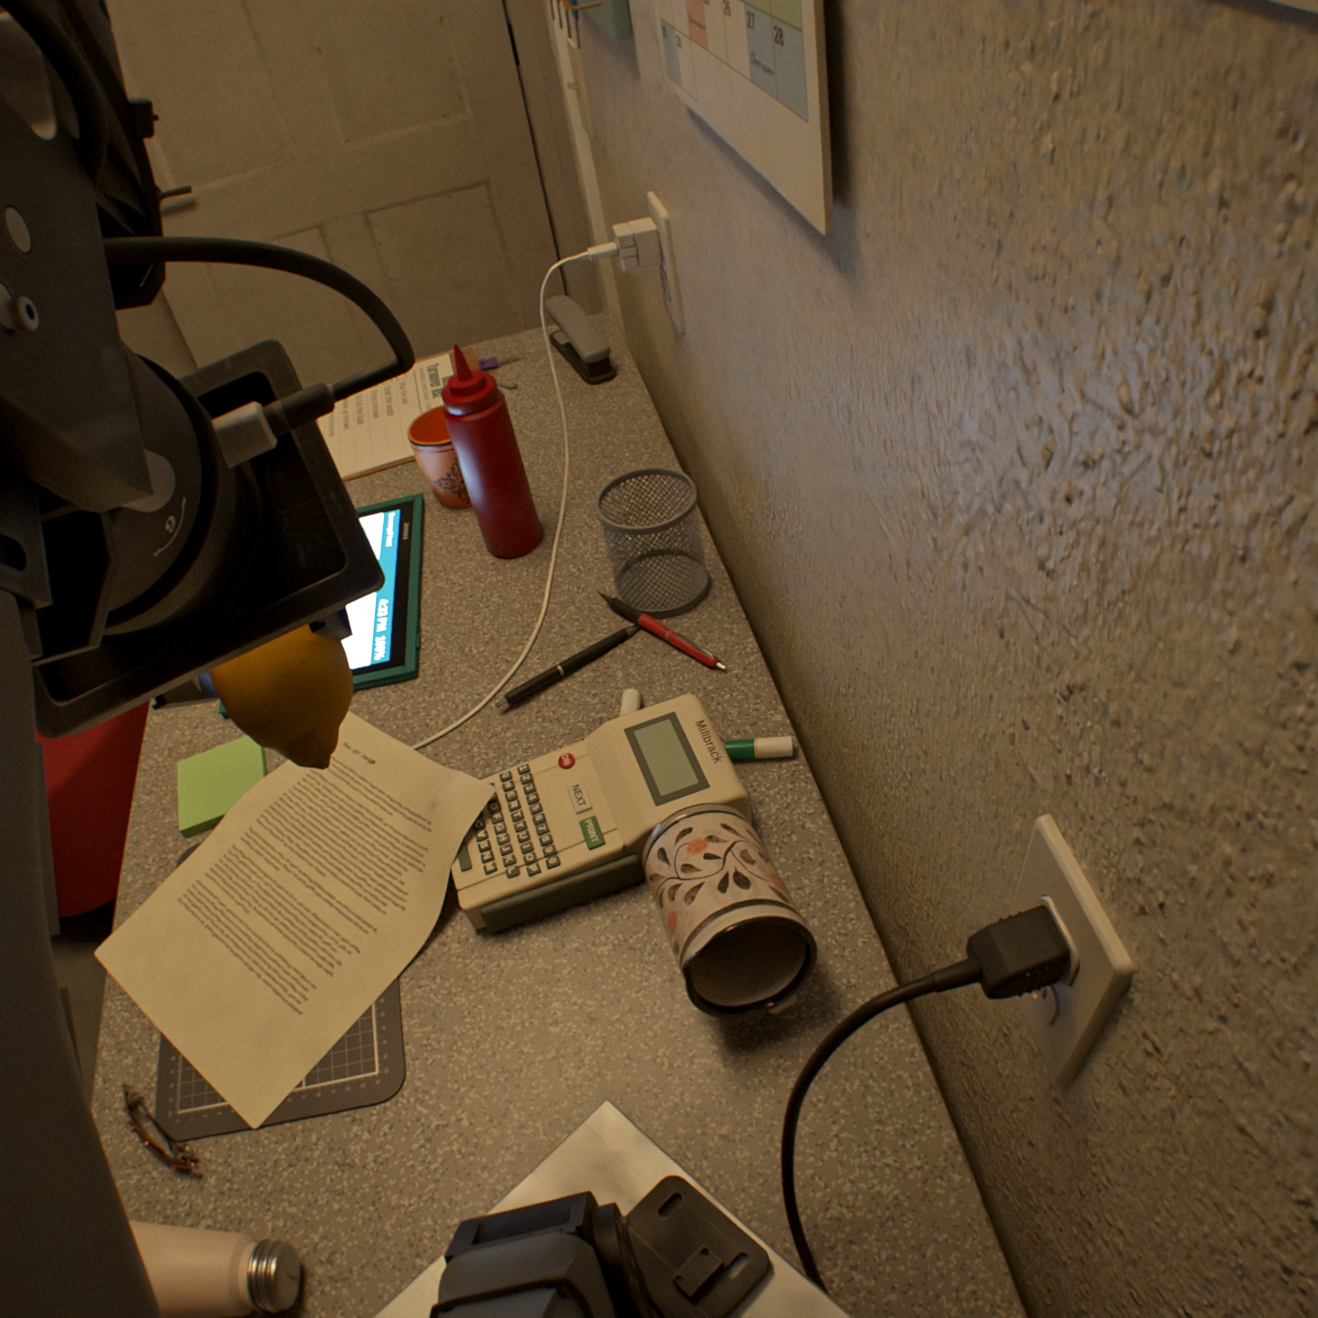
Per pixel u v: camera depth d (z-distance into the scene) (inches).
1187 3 6.51
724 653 31.20
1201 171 7.05
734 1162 20.52
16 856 3.63
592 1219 14.93
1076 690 12.12
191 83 69.95
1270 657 8.00
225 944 26.00
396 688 32.19
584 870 25.02
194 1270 18.23
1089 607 11.23
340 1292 19.38
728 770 25.65
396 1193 20.88
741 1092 21.62
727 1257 18.35
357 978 24.82
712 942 19.94
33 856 3.77
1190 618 9.15
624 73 31.47
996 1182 20.99
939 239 12.39
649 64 27.06
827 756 29.30
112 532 5.78
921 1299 17.89
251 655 12.41
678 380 39.10
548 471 39.50
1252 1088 9.56
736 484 32.59
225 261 5.94
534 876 24.79
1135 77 7.43
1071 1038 14.22
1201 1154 10.96
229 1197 21.11
